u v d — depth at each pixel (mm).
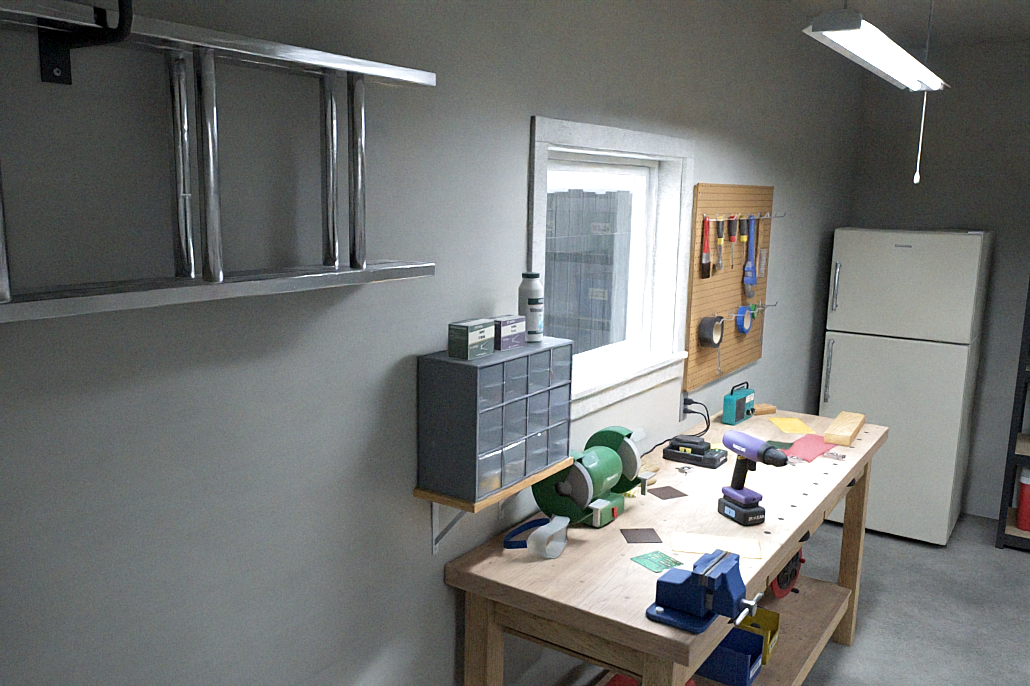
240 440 1487
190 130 1335
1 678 1188
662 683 1778
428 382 1848
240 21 1388
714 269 3228
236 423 1475
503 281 2104
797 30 3803
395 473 1845
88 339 1237
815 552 4328
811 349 4645
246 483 1509
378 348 1754
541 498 2231
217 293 1243
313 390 1617
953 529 4668
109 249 1247
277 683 1627
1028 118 4492
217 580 1480
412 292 1823
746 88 3354
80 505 1256
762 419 3400
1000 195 4609
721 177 3241
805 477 2710
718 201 3181
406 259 1795
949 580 4043
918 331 4274
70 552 1251
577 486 2181
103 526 1290
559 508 2203
